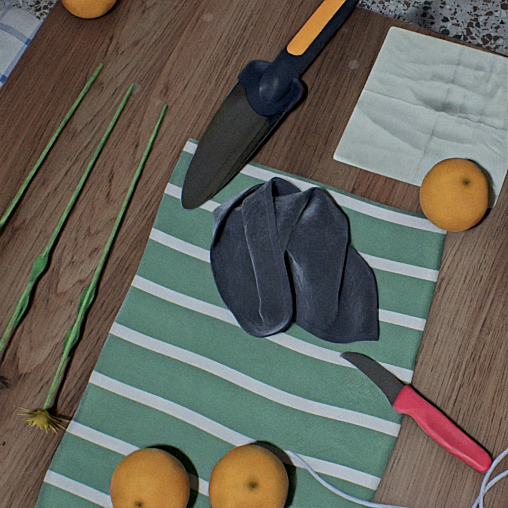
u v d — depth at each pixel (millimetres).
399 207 796
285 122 837
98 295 756
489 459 680
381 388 707
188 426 703
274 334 712
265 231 751
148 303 749
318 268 736
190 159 815
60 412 708
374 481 682
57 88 856
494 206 797
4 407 708
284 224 748
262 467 632
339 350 733
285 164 816
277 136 830
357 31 886
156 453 645
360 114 840
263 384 720
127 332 737
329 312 732
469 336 741
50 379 720
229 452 647
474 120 837
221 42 880
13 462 687
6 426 701
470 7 1830
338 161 818
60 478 679
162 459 640
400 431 704
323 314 729
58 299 754
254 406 711
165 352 731
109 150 823
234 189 801
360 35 884
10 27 1120
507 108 843
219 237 774
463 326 745
